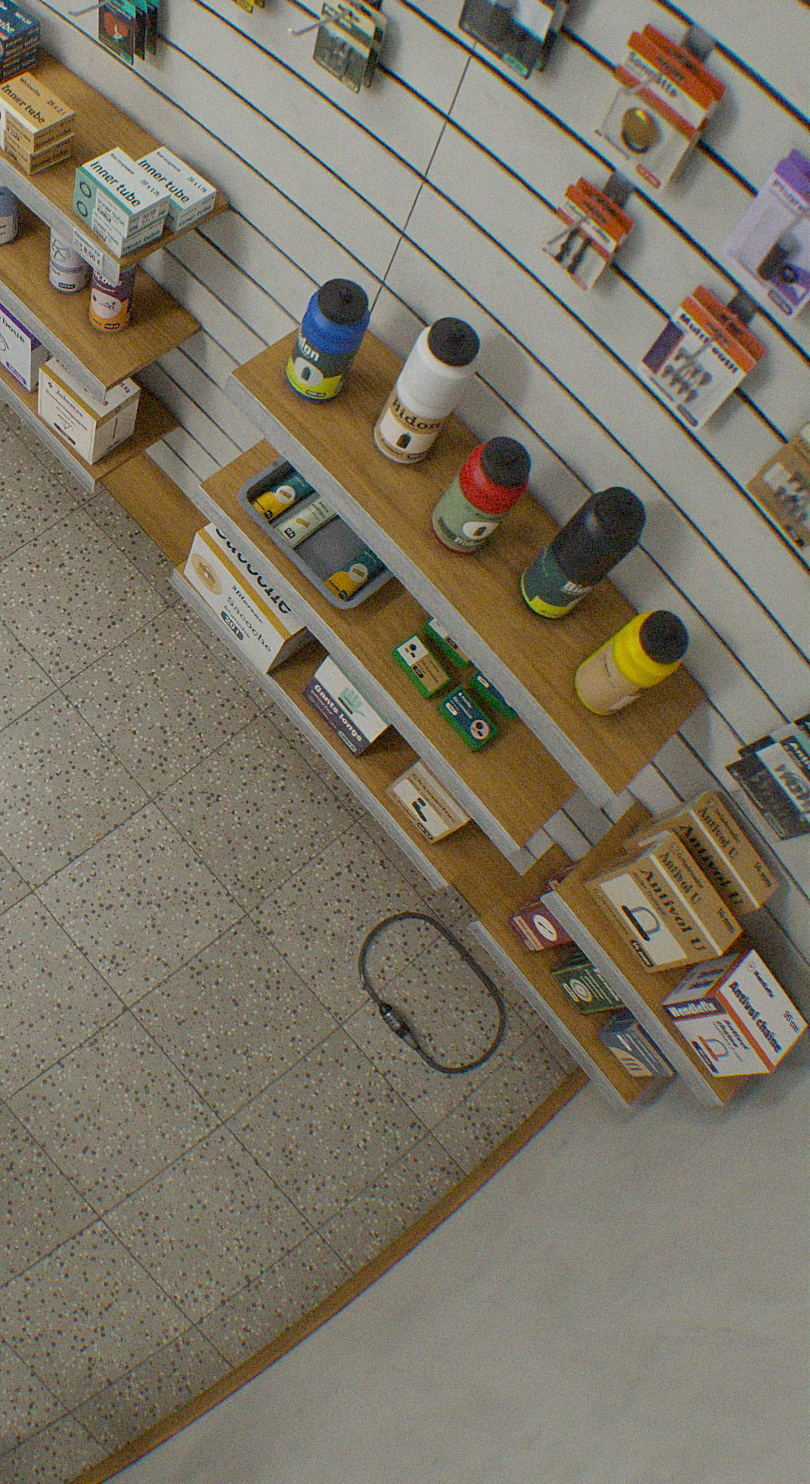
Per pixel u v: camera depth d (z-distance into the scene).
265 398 1.432
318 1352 1.749
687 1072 1.395
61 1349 1.937
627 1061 1.628
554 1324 1.249
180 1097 2.132
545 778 1.544
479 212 1.167
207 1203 2.048
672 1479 0.751
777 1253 0.976
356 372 1.447
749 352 0.934
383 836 2.322
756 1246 1.027
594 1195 1.535
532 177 1.067
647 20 0.819
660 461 1.146
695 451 1.089
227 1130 2.104
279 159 1.407
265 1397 1.703
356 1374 1.551
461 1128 2.082
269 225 1.518
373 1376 1.501
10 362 2.120
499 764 1.554
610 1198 1.479
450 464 1.396
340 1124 2.099
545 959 1.729
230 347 1.808
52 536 2.589
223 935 2.255
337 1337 1.758
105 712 2.435
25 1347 1.940
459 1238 1.799
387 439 1.371
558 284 1.130
